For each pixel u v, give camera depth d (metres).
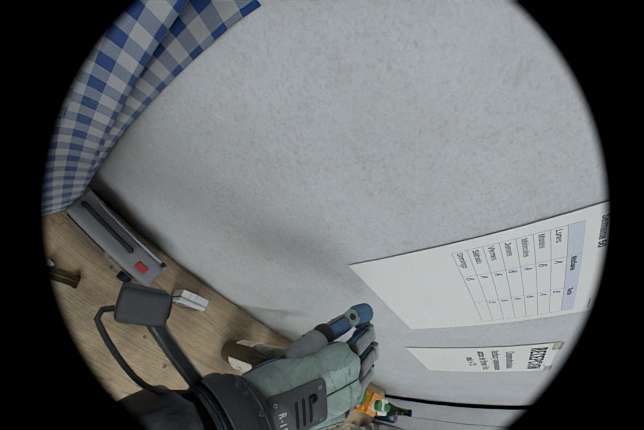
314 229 0.251
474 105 0.122
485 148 0.137
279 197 0.231
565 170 0.125
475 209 0.172
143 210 0.364
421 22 0.102
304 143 0.179
